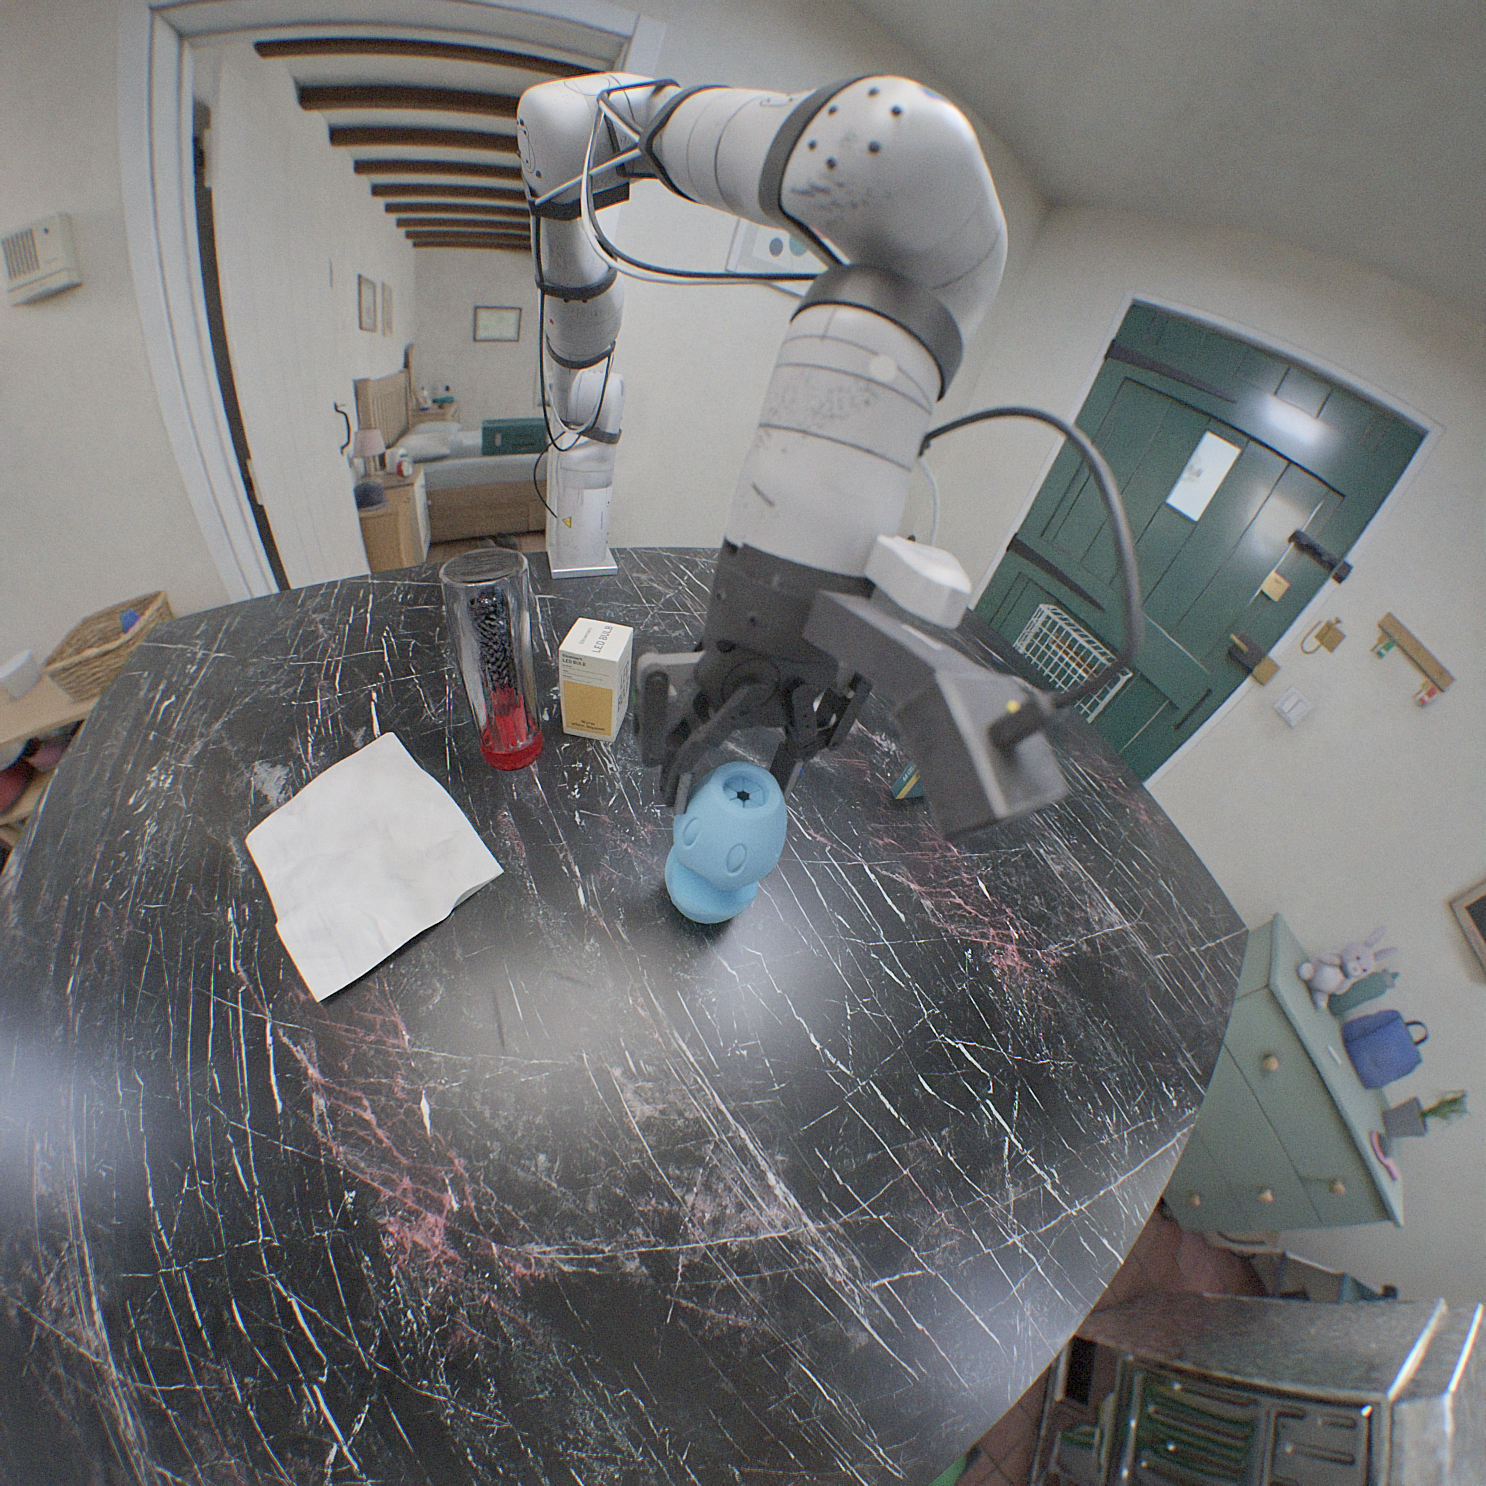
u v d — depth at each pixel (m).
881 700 0.656
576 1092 0.244
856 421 0.127
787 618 0.175
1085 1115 0.282
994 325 0.973
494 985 0.278
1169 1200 0.625
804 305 0.114
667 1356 0.122
